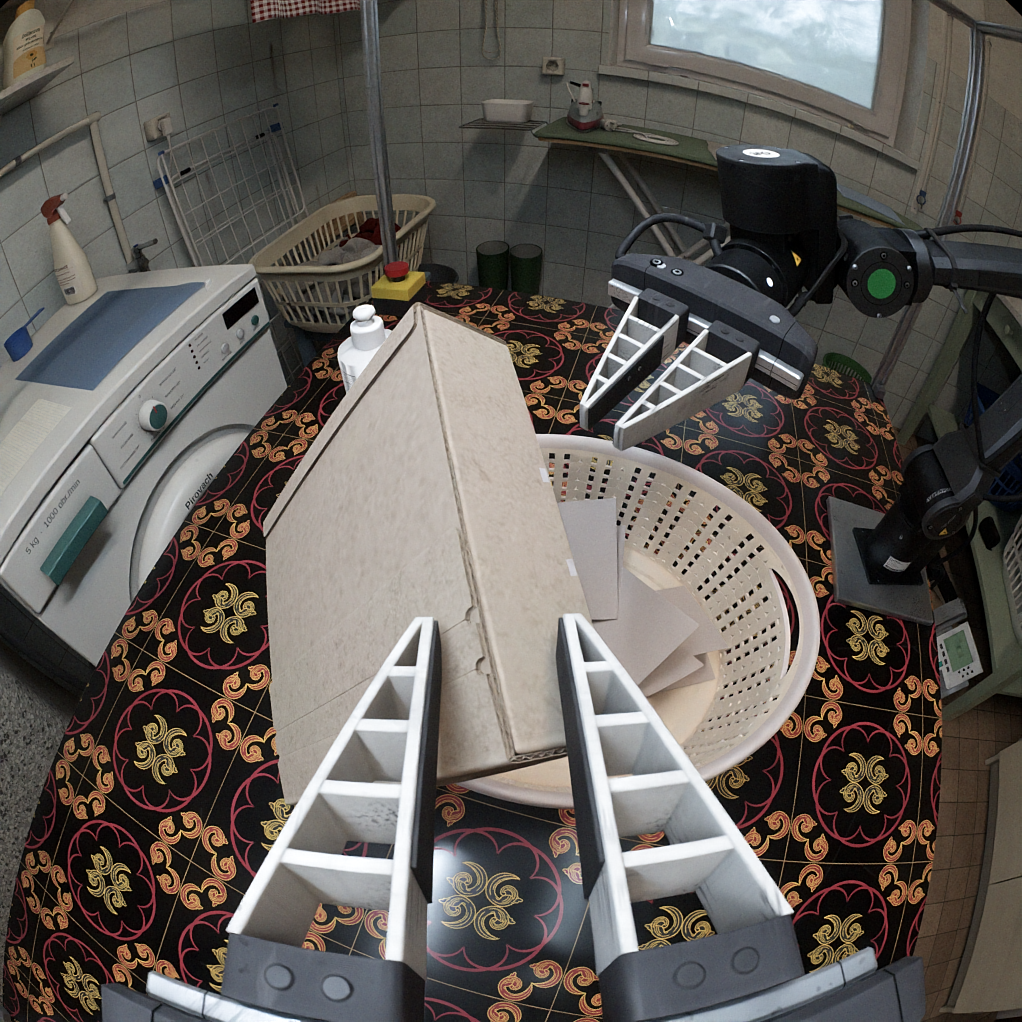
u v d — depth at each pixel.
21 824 0.397
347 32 1.155
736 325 0.248
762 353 0.244
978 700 0.919
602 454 0.482
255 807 0.380
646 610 0.412
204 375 0.679
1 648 0.663
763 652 0.407
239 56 0.882
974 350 0.296
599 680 0.110
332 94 1.347
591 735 0.093
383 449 0.173
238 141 1.087
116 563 0.594
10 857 0.354
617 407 0.680
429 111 1.404
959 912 0.679
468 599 0.124
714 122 1.183
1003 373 1.322
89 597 0.548
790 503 0.585
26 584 0.429
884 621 0.485
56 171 0.587
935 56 0.587
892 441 0.665
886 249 0.234
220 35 0.765
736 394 0.707
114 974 0.240
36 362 0.596
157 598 0.501
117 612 0.607
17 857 0.369
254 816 0.375
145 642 0.468
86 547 0.533
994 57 0.401
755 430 0.661
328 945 0.311
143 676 0.445
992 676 0.876
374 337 0.428
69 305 0.721
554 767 0.411
